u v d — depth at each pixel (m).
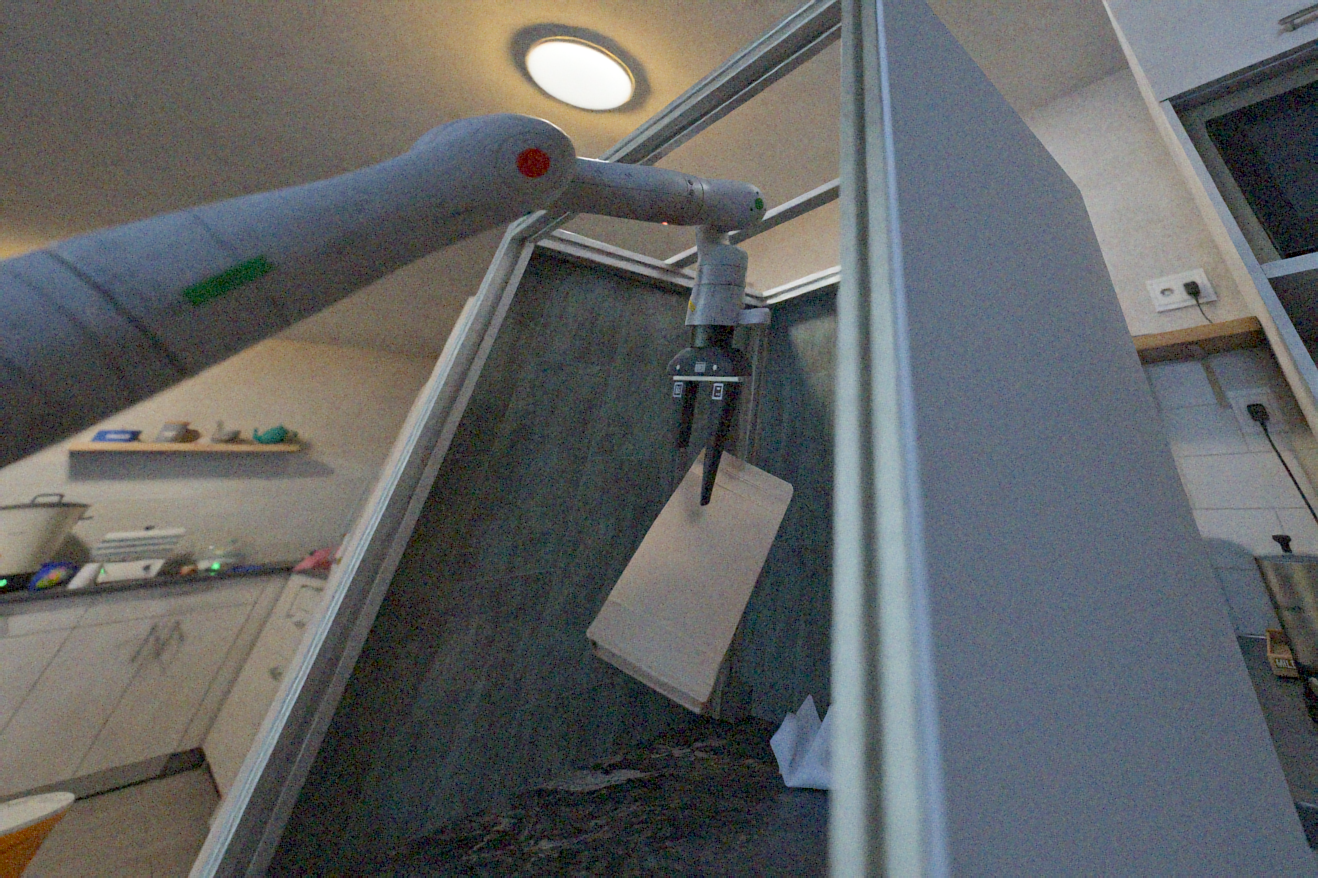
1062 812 0.184
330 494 3.730
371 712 0.540
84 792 2.457
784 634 0.802
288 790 0.465
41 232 2.263
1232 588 0.972
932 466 0.203
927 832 0.142
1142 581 0.346
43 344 0.206
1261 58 0.831
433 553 0.622
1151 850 0.223
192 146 1.791
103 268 0.225
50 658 2.482
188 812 2.286
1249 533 0.991
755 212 0.668
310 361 3.908
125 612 2.675
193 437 3.360
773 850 0.485
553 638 0.681
